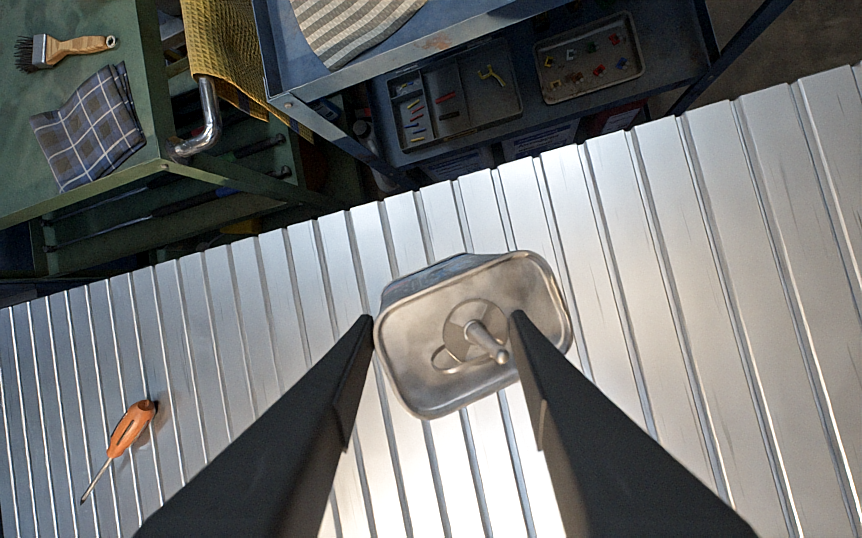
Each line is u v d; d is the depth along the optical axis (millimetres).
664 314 365
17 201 621
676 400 360
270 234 493
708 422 357
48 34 608
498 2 387
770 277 342
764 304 343
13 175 625
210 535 60
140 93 550
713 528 57
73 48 572
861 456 321
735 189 351
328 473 85
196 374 530
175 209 916
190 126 934
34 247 1049
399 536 435
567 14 675
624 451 71
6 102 634
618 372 375
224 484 69
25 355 622
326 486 84
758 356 343
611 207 380
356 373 109
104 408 574
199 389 529
